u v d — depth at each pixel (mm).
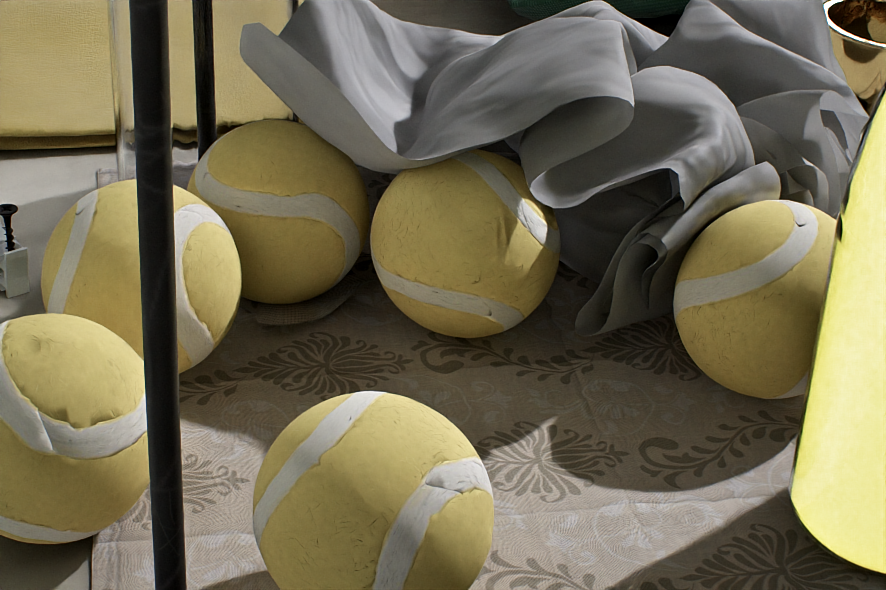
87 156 741
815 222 574
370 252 679
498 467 563
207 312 569
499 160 606
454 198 589
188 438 570
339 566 456
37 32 819
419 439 466
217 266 571
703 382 610
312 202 610
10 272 636
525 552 527
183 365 579
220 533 529
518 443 575
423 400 594
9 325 505
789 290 560
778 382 574
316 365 610
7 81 770
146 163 286
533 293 602
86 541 525
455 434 478
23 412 483
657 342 631
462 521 464
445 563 462
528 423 585
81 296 558
